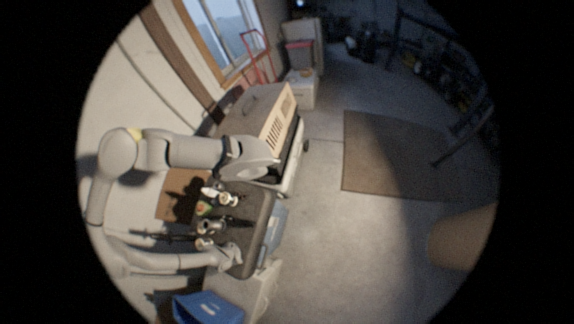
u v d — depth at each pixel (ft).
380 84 5.808
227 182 1.950
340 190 3.583
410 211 2.676
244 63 3.373
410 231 2.396
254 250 1.412
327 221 3.251
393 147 3.782
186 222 2.200
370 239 2.700
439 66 3.305
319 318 1.766
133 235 0.944
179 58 1.347
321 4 8.874
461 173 2.299
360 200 3.306
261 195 1.727
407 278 1.683
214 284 1.599
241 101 2.299
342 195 3.509
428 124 3.832
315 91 5.258
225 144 0.715
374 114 4.707
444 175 2.643
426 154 3.263
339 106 5.330
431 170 2.941
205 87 2.219
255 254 1.420
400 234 2.475
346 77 6.627
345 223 3.106
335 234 3.024
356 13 8.590
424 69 4.721
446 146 3.053
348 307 1.794
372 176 3.519
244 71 3.384
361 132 4.379
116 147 0.209
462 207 1.766
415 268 1.742
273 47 4.640
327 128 4.819
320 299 2.132
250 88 2.532
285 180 2.681
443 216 2.068
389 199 3.068
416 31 5.958
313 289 2.342
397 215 2.770
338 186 3.667
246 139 0.842
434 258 1.430
